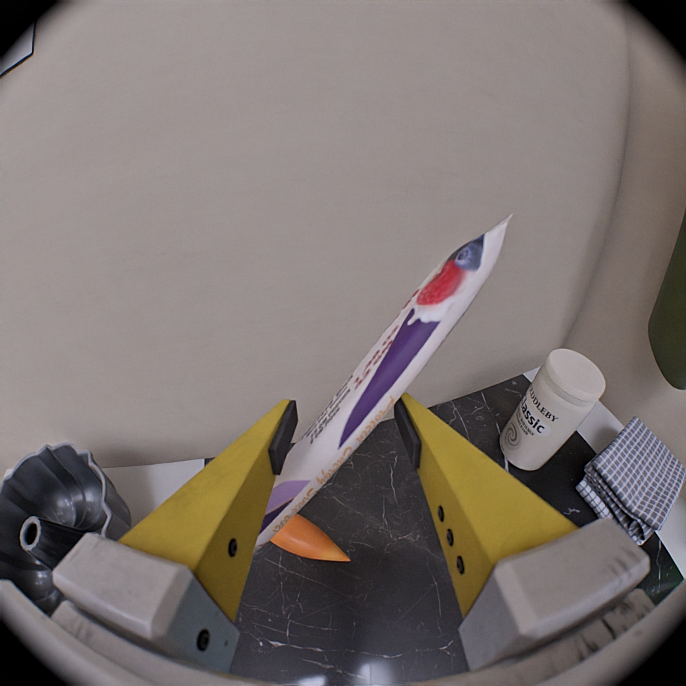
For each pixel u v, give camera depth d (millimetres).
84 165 129
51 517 189
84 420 265
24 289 154
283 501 67
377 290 291
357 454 339
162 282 215
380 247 262
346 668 130
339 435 66
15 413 212
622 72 151
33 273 152
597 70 156
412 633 157
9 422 213
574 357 247
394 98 176
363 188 222
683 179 162
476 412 388
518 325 414
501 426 361
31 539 116
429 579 204
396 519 265
